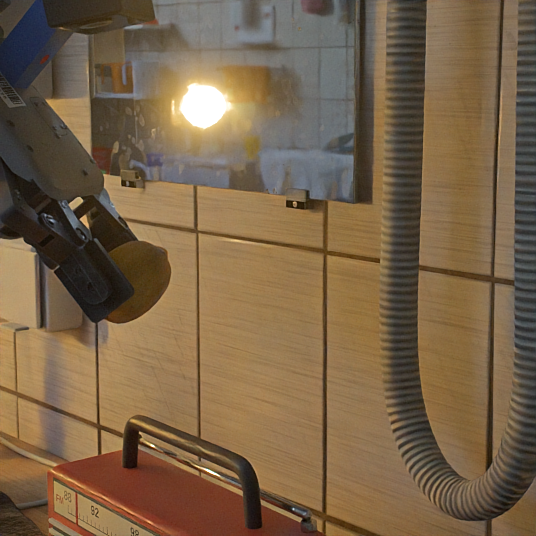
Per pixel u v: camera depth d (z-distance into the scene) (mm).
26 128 704
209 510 742
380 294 782
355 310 880
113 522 760
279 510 970
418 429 772
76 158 743
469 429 811
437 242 813
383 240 773
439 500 747
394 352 776
